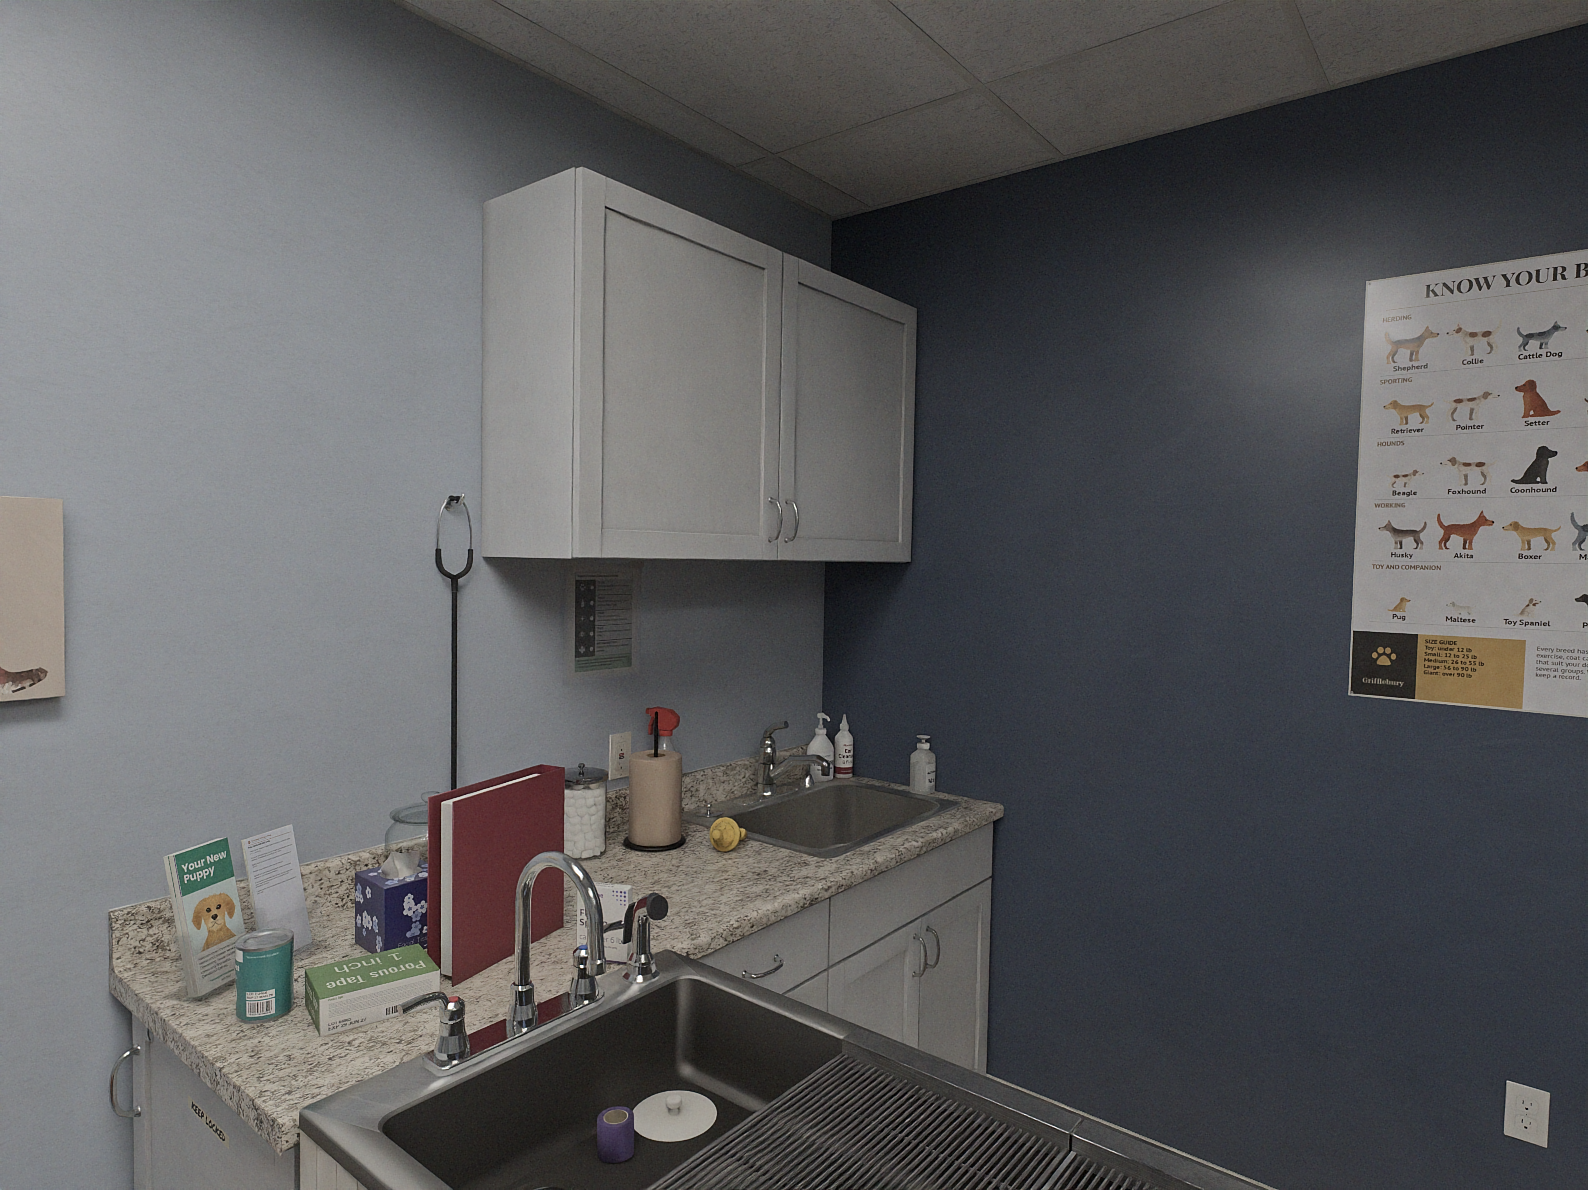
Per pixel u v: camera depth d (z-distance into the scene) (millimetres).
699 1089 1426
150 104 1502
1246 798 2211
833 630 2965
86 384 1450
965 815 2487
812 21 1848
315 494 1729
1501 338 1891
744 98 2165
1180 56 1951
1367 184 2033
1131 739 2379
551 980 1486
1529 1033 1887
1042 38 1893
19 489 1391
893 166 2527
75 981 1470
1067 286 2460
